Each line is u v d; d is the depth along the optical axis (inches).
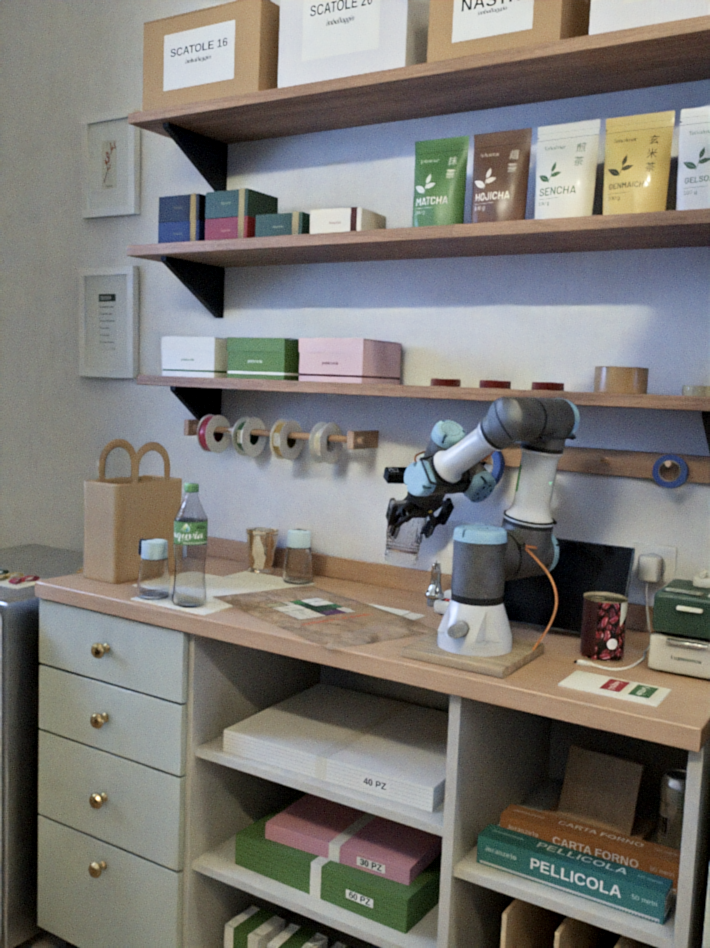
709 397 60.22
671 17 58.94
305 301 86.34
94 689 77.06
